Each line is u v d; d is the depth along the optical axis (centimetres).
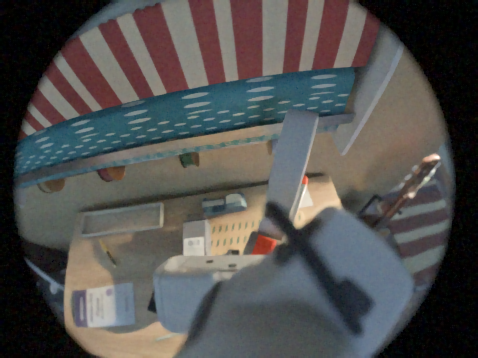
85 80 20.5
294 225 7.9
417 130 53.5
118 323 54.0
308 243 7.5
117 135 30.4
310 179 69.5
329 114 31.2
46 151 30.6
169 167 57.6
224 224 65.5
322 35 19.5
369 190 95.7
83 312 55.8
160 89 23.6
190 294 14.3
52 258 132.4
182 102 27.3
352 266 8.0
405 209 145.1
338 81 26.5
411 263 126.0
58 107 22.8
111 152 32.3
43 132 28.0
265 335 5.9
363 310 7.5
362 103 28.2
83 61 18.5
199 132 31.9
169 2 15.3
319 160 63.9
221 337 6.2
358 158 65.5
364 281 7.9
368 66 24.8
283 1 16.2
